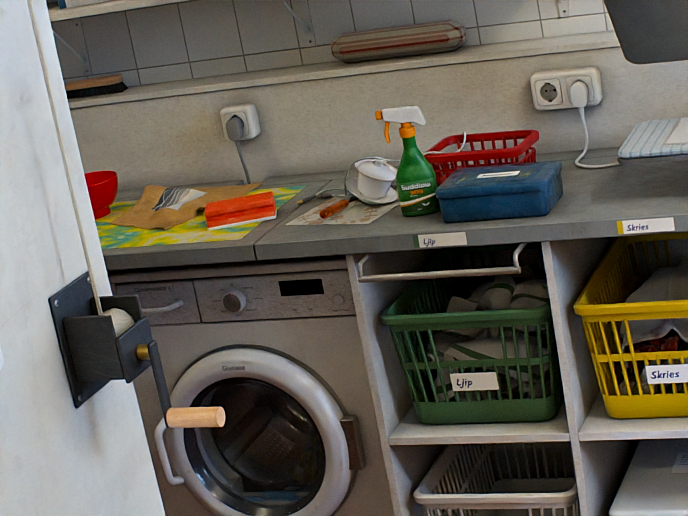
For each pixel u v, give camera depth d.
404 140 3.254
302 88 3.751
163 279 3.515
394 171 3.433
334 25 3.789
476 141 3.519
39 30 1.874
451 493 3.624
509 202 3.131
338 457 3.454
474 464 3.782
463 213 3.174
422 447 3.572
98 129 3.985
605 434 3.200
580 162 3.456
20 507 1.779
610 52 3.461
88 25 4.024
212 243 3.381
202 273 3.473
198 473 3.613
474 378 3.308
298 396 3.436
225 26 3.890
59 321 1.872
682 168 3.263
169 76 3.990
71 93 4.028
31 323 1.825
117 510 1.971
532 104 3.565
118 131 3.966
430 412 3.385
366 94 3.699
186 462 3.605
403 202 3.284
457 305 3.575
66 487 1.869
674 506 3.262
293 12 3.731
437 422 3.389
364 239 3.225
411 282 3.504
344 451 3.452
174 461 3.614
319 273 3.370
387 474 3.413
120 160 3.992
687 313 3.089
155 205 3.719
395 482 3.413
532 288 3.504
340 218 3.376
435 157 3.399
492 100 3.595
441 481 3.588
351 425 3.434
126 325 1.908
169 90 3.871
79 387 1.903
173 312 3.531
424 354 3.329
